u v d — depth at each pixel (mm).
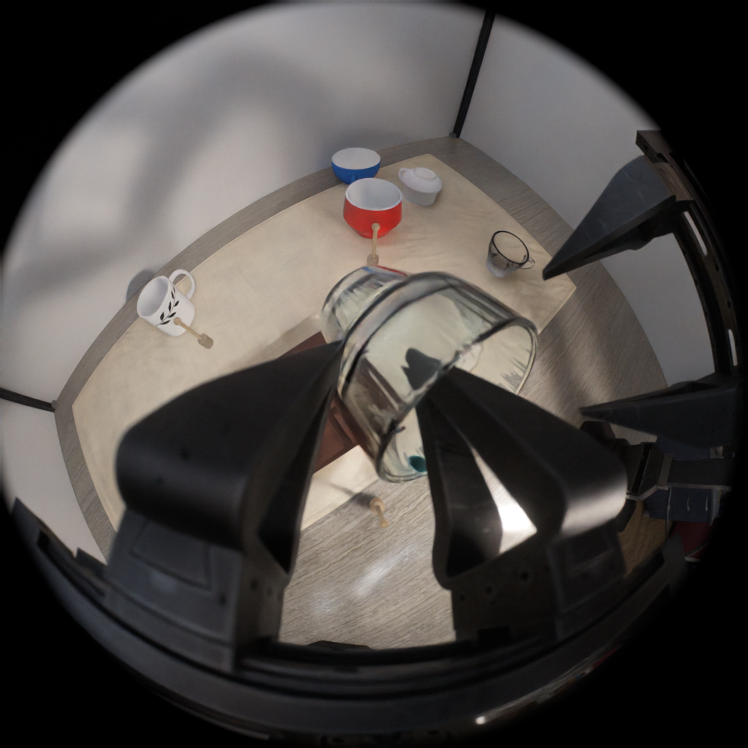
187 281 457
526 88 288
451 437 74
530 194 566
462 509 60
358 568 353
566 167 415
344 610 330
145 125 164
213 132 280
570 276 498
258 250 474
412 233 493
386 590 343
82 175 135
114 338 425
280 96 284
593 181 373
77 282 281
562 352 449
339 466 391
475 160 588
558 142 370
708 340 236
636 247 67
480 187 551
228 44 107
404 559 359
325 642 302
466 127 567
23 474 156
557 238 527
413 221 502
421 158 569
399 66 300
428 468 75
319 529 367
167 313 362
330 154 508
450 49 251
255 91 244
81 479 339
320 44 187
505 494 386
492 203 536
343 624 322
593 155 310
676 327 352
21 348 191
